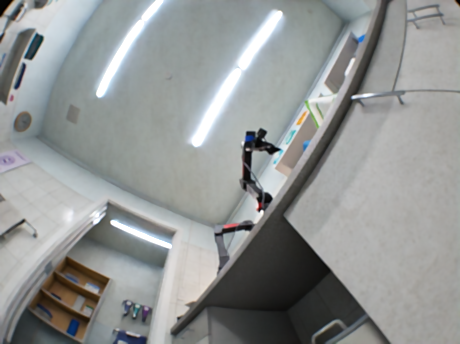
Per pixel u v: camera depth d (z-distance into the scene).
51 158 1.277
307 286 0.709
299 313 0.704
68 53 1.107
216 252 1.773
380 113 0.293
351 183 0.314
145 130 1.756
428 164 0.160
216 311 0.598
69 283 1.151
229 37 1.542
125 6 1.083
